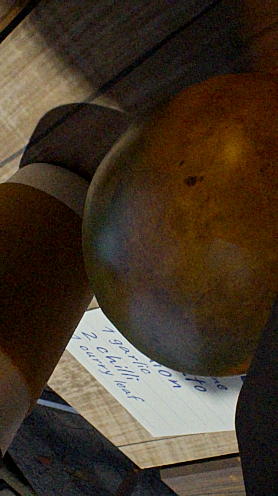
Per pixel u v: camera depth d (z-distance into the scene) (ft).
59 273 1.065
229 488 1.521
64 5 0.969
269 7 0.846
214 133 0.749
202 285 0.774
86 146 1.107
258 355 0.359
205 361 0.837
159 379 1.380
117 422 1.553
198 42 0.915
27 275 1.039
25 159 1.182
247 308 0.777
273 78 0.782
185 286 0.780
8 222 1.069
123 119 1.043
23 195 1.099
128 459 8.430
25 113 1.120
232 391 1.305
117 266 0.818
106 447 8.483
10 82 1.094
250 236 0.746
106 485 9.065
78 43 0.996
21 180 1.132
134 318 0.838
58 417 8.545
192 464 1.551
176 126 0.772
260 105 0.752
